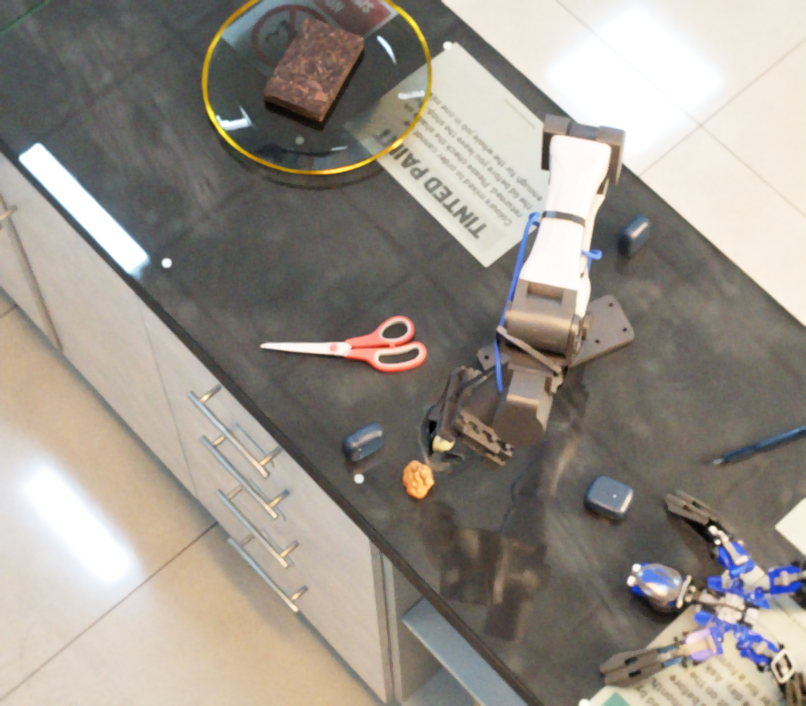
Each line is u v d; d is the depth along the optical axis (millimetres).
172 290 2669
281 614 3532
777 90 3998
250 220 2715
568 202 2202
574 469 2543
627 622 2452
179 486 3645
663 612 2457
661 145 3947
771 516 2510
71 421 3707
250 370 2614
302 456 2552
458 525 2513
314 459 2556
